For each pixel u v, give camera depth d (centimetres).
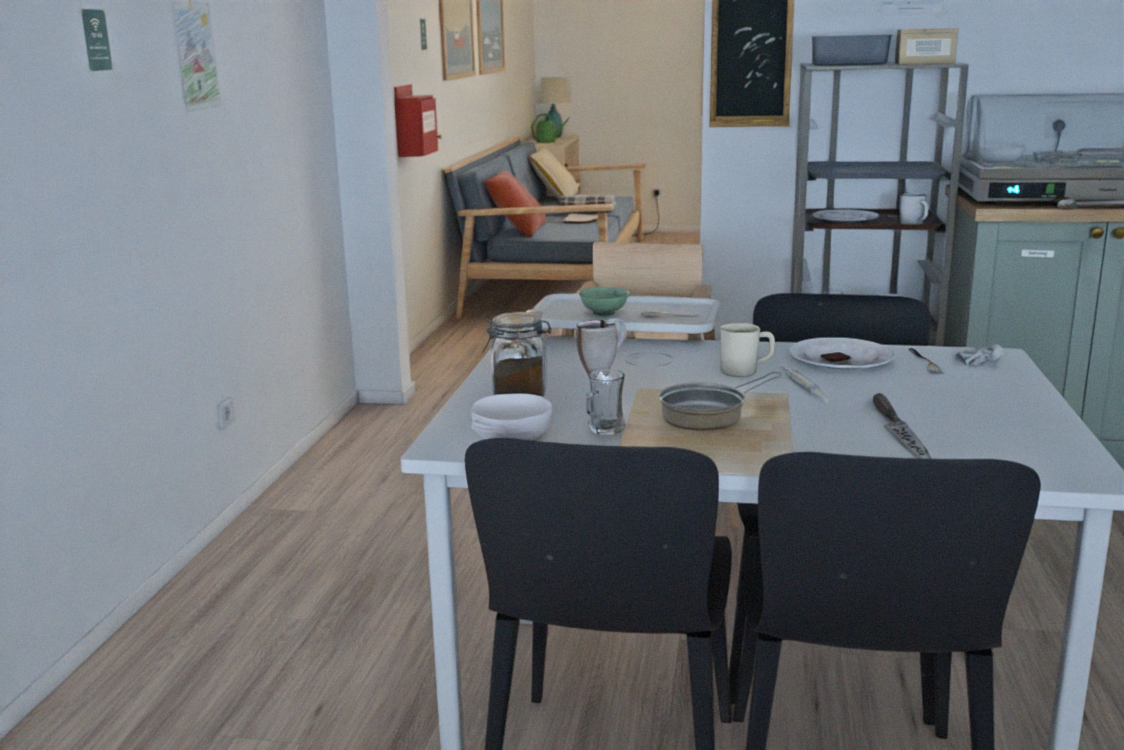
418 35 510.3
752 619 189.2
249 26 339.6
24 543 240.7
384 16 404.0
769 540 170.8
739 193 391.1
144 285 285.3
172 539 303.6
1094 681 244.4
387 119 411.1
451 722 201.5
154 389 291.8
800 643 262.4
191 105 305.6
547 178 670.7
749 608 192.9
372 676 253.3
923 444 184.2
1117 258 324.2
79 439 259.5
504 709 195.3
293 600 288.5
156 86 287.8
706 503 168.6
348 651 263.9
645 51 765.8
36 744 231.7
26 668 242.8
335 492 356.5
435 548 190.9
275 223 362.9
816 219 371.1
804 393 211.4
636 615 180.7
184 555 308.1
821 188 385.3
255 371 351.7
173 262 299.3
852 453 181.1
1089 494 163.5
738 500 178.6
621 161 792.3
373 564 307.1
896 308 255.3
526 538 177.2
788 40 370.5
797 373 217.5
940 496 159.6
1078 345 333.9
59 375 251.1
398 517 336.8
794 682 246.9
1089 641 173.7
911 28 364.1
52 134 245.7
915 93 370.1
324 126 401.8
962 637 173.0
